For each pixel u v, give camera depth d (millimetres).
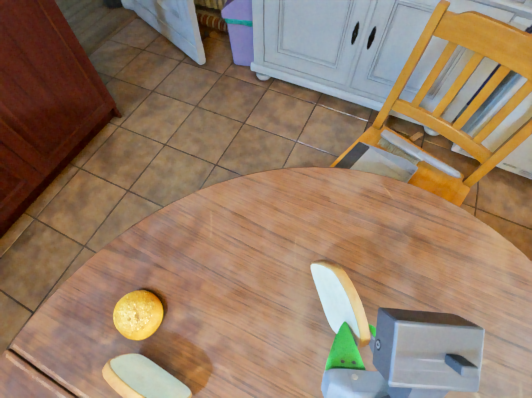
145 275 472
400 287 466
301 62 1560
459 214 532
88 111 1406
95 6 2254
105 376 314
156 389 333
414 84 1390
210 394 392
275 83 1795
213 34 2050
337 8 1251
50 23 1072
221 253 492
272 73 1686
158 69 1856
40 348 415
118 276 470
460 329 186
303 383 400
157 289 461
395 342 185
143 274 473
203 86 1776
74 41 1190
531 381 398
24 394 385
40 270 1207
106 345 420
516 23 994
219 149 1535
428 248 499
